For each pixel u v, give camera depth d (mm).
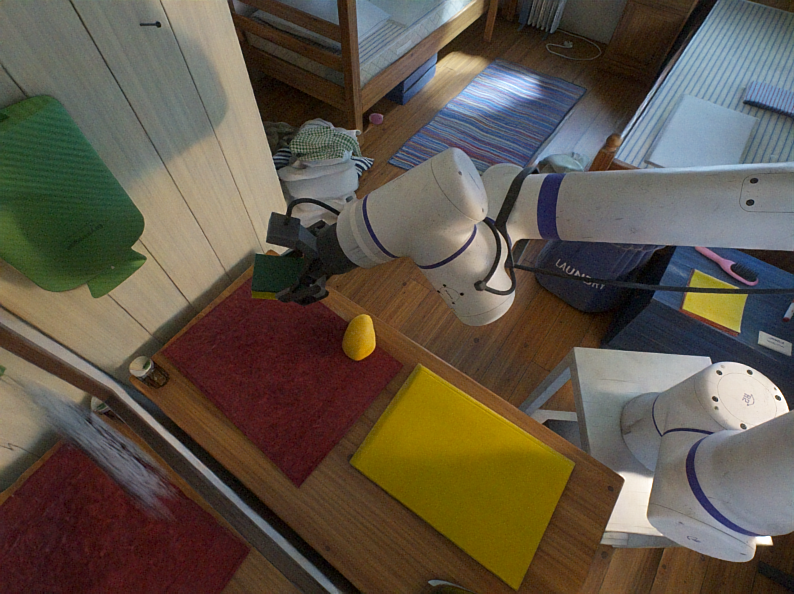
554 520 763
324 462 814
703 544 748
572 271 1843
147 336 948
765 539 921
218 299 1004
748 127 1903
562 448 828
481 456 810
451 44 3232
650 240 545
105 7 570
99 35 580
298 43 2310
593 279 586
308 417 854
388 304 2040
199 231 914
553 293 2050
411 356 929
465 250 559
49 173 566
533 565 728
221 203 924
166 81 688
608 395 1087
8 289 653
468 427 837
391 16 2547
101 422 397
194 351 929
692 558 1500
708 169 498
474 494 776
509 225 624
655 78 3003
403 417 847
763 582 1463
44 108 532
